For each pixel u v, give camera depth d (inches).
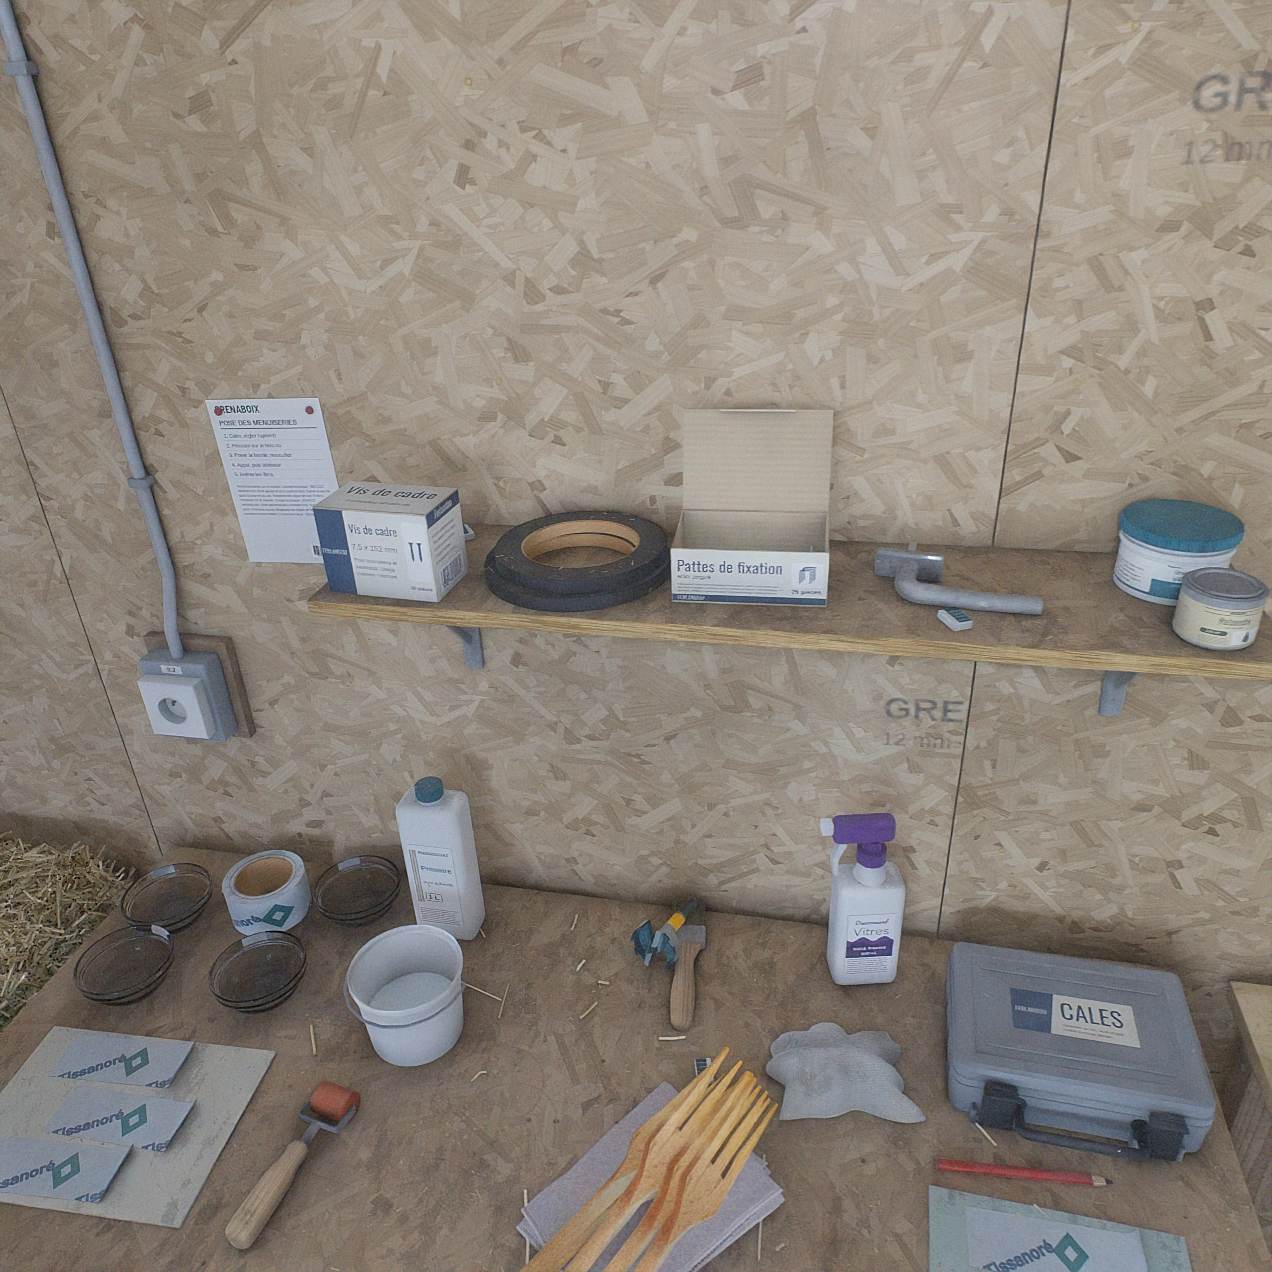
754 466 40.54
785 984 50.35
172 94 40.64
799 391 41.06
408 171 40.14
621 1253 37.56
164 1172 42.69
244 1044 48.50
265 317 44.44
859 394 40.61
